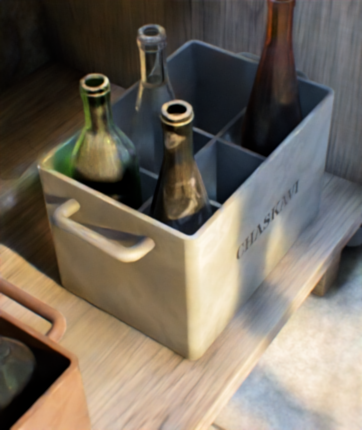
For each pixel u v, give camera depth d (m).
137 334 0.926
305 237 1.033
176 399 0.862
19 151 1.177
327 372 1.094
